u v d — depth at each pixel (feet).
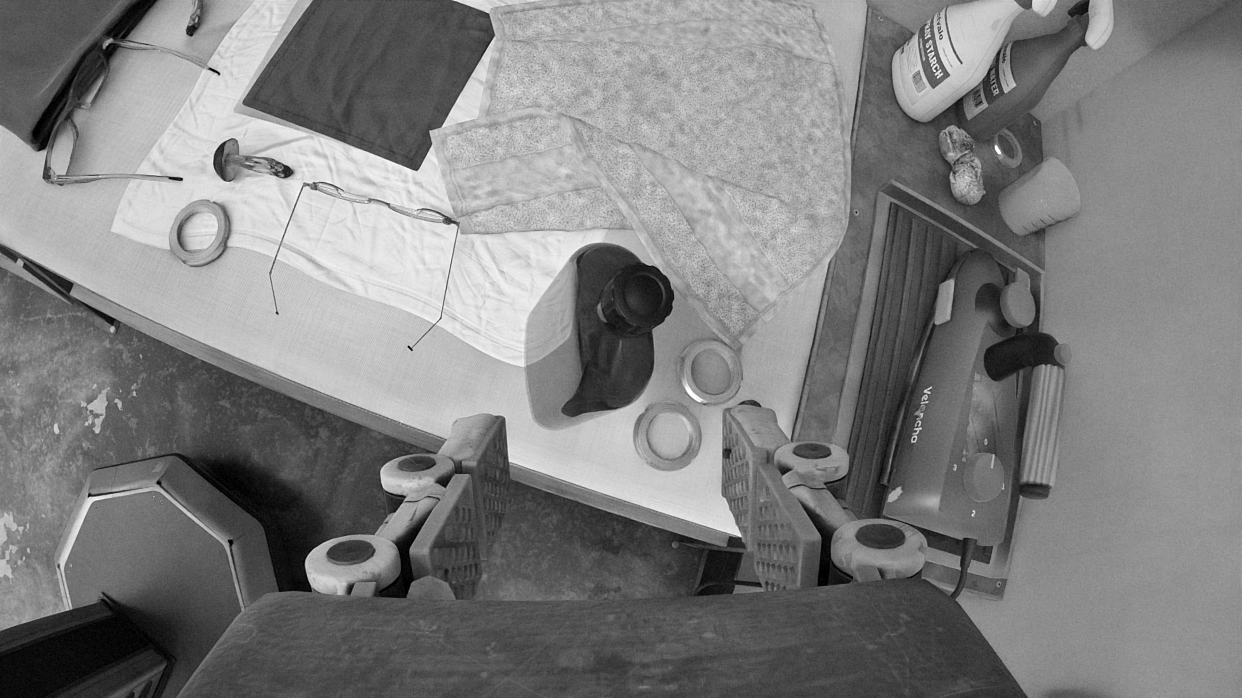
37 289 3.800
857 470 1.937
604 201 1.840
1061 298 2.329
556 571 4.467
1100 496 1.833
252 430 4.137
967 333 1.919
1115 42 2.007
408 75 1.821
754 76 2.074
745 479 0.507
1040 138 2.578
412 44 1.840
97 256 1.494
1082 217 2.297
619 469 1.758
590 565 4.532
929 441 1.827
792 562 0.381
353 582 0.329
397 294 1.700
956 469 1.777
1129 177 2.035
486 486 0.508
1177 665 1.266
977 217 2.337
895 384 2.032
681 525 3.890
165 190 1.580
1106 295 2.073
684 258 1.900
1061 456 2.089
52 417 3.689
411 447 4.395
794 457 0.471
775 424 0.555
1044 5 1.610
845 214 2.098
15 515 3.440
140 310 1.542
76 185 1.500
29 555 3.418
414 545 0.369
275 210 1.652
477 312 1.745
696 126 2.013
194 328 1.558
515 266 1.795
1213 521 1.323
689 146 1.991
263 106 1.693
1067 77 2.340
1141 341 1.838
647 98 1.980
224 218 1.584
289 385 3.493
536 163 1.839
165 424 3.970
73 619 2.389
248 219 1.629
